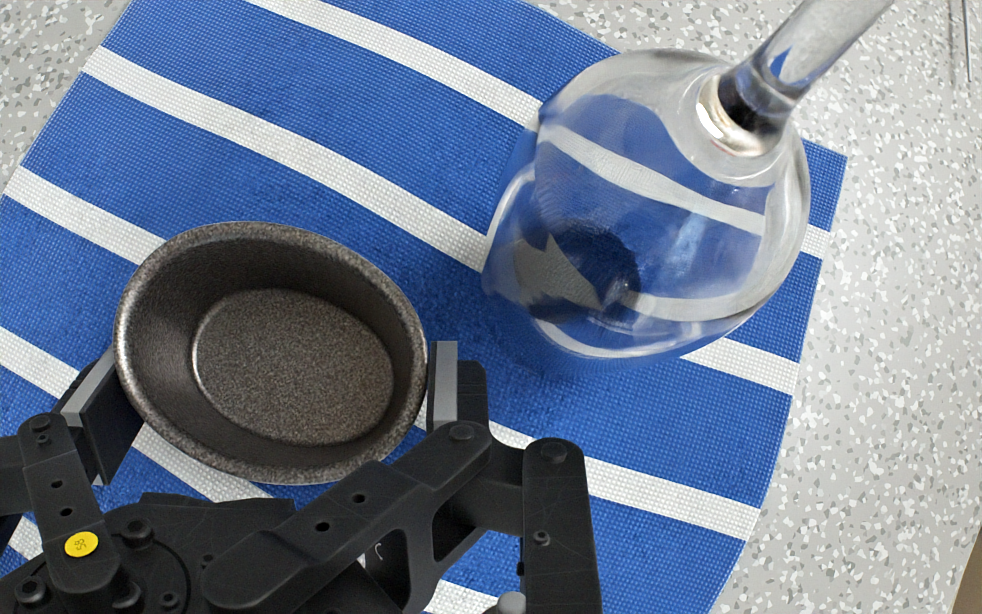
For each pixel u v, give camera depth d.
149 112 0.222
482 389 0.173
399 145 0.231
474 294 0.224
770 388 0.229
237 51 0.231
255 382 0.209
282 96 0.229
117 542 0.116
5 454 0.139
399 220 0.226
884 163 0.256
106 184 0.216
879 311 0.242
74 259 0.210
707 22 0.258
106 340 0.206
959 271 0.251
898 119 0.261
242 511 0.126
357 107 0.232
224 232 0.178
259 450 0.186
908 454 0.232
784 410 0.228
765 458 0.224
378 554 0.135
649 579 0.212
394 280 0.222
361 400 0.212
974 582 0.312
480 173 0.232
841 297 0.241
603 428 0.220
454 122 0.235
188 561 0.114
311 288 0.210
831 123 0.256
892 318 0.242
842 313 0.240
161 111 0.223
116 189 0.216
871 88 0.262
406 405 0.175
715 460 0.222
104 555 0.102
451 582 0.204
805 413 0.231
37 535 0.190
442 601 0.203
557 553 0.119
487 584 0.205
